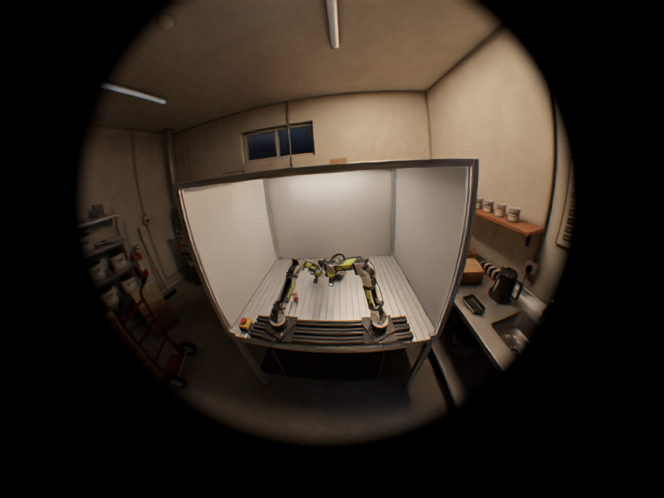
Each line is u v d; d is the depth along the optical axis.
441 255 0.731
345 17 0.750
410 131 1.988
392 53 1.123
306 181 1.529
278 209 1.610
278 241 1.684
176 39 0.621
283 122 2.152
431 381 0.807
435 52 1.017
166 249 2.179
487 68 0.793
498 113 0.829
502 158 0.876
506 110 0.749
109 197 1.290
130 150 1.590
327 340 0.725
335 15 0.695
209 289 0.700
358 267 0.746
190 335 1.318
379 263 1.498
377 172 1.455
